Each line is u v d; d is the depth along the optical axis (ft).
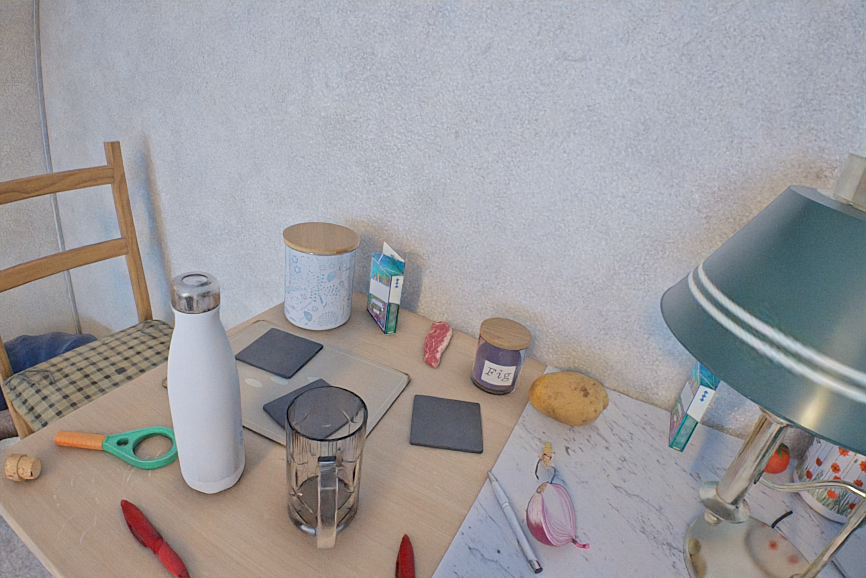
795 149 1.963
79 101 4.121
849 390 1.013
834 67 1.786
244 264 3.793
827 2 1.710
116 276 4.788
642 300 2.503
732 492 1.640
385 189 2.971
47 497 1.500
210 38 3.178
